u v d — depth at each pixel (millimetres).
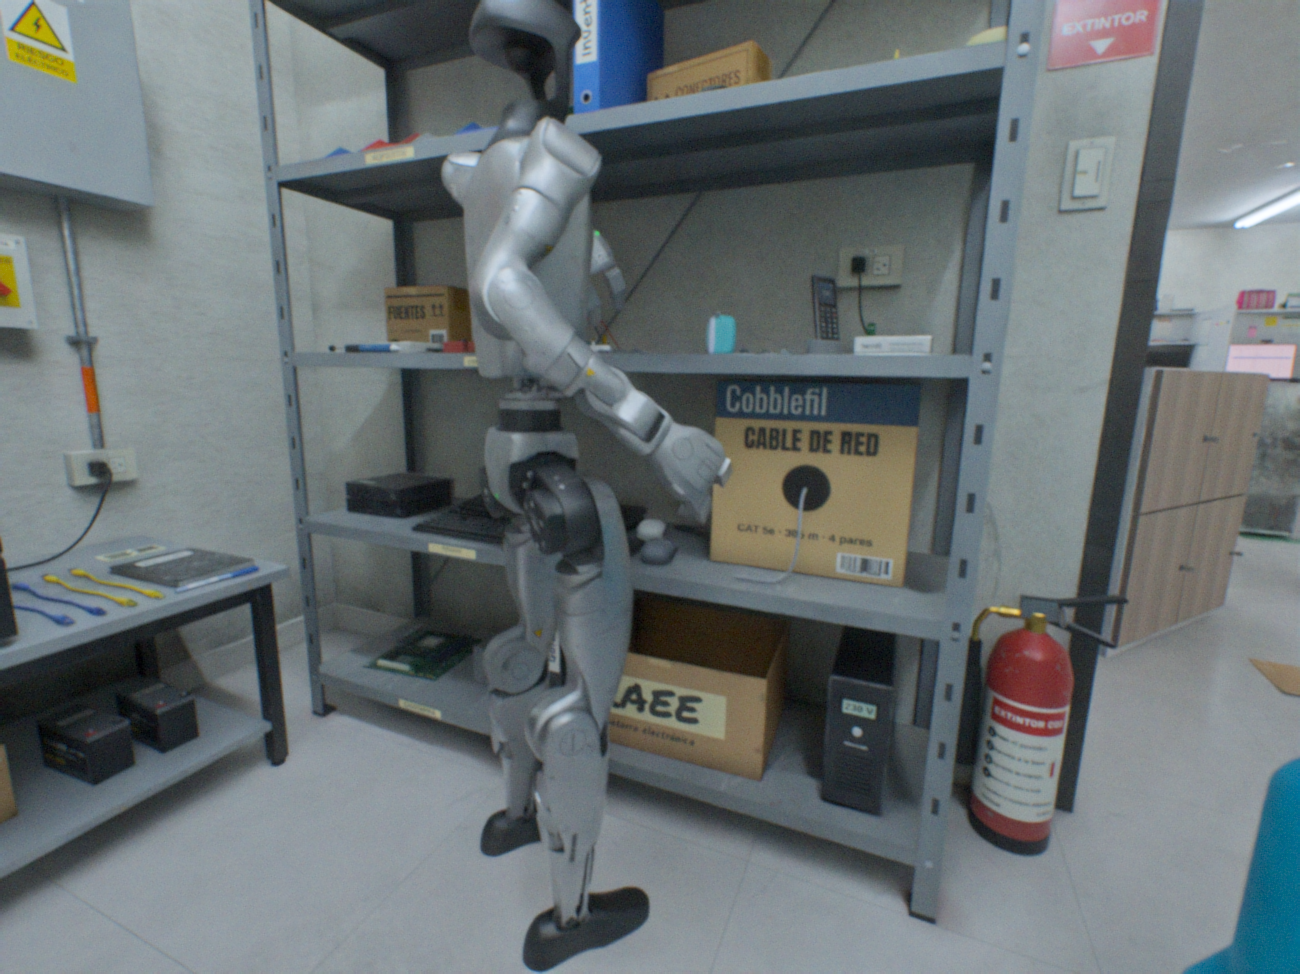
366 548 1889
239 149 1591
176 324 1491
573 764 818
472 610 1754
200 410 1558
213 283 1561
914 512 1233
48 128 1154
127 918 930
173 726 1162
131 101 1270
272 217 1273
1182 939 926
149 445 1460
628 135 1050
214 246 1555
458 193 966
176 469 1519
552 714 812
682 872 1034
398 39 1421
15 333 1225
